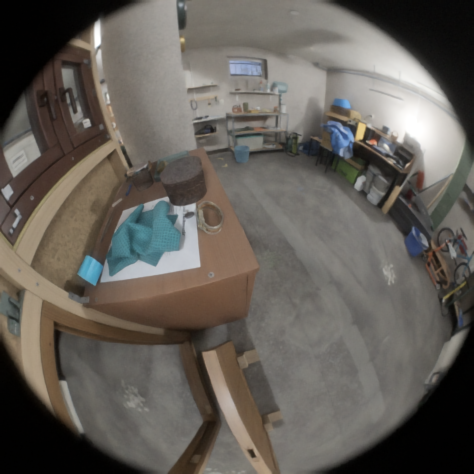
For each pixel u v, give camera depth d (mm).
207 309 384
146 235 279
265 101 2073
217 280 229
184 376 644
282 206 1591
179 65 311
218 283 238
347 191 1770
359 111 1437
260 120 2403
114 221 348
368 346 579
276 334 819
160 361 702
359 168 1678
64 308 133
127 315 285
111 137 416
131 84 298
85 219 330
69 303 154
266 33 549
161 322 408
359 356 555
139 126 486
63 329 116
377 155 1208
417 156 737
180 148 661
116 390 436
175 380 616
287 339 785
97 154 329
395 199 1220
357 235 1257
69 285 205
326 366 595
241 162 2368
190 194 329
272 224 1431
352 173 1838
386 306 728
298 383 560
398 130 872
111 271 229
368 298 834
